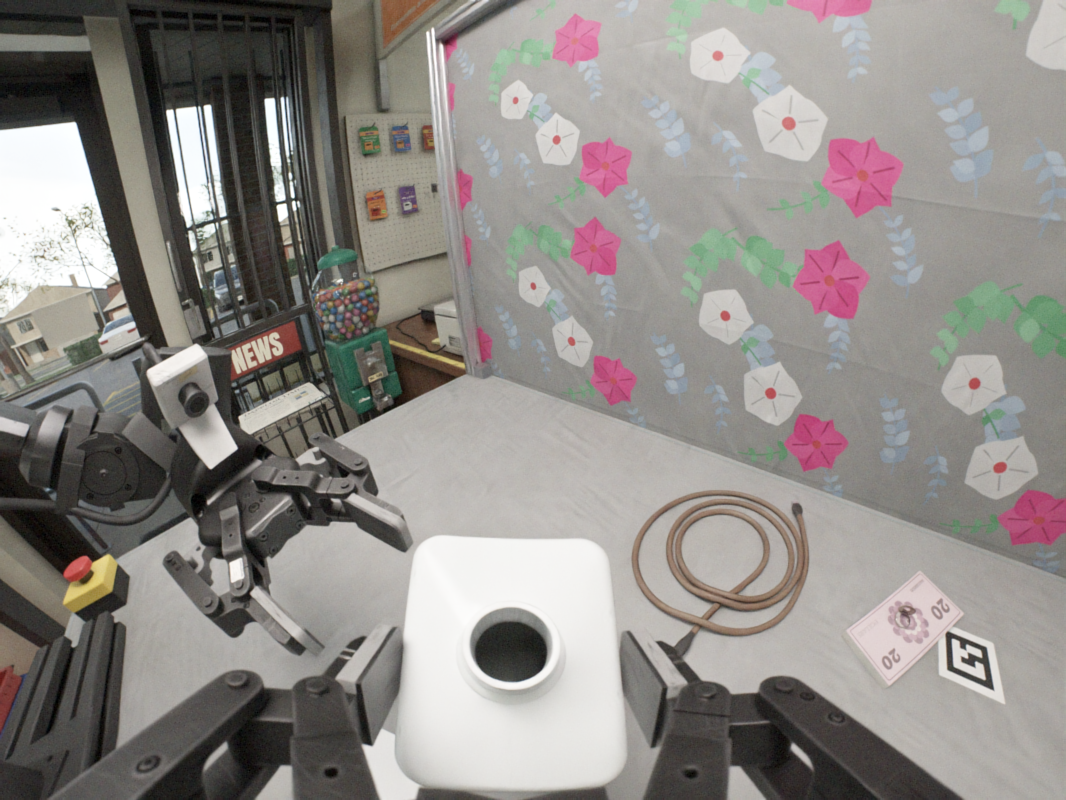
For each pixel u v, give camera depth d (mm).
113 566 300
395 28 974
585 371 662
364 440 658
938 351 256
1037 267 157
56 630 584
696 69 314
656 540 411
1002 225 168
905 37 158
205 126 698
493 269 716
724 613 307
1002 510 228
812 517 388
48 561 664
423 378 1350
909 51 162
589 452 578
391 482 547
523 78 472
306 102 904
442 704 81
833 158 266
